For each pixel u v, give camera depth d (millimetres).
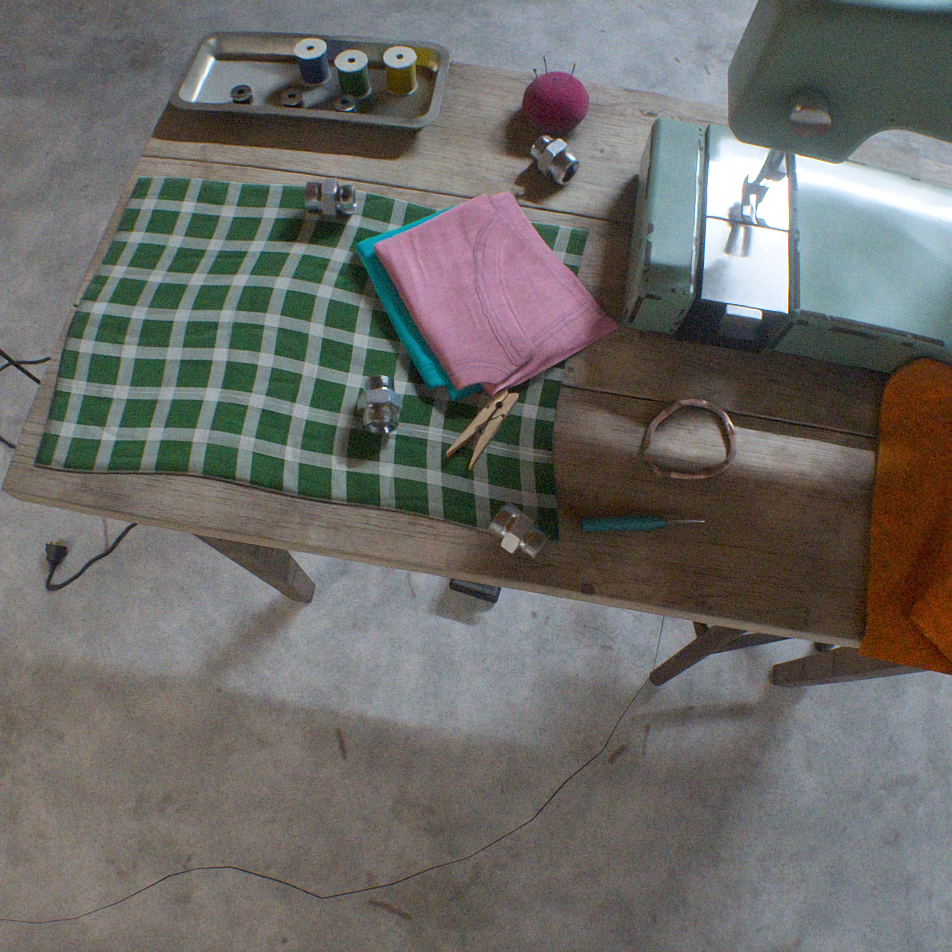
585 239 605
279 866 1111
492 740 1183
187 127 639
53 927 1059
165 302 577
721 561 519
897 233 545
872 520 530
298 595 1163
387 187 620
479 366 542
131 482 528
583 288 587
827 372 572
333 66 662
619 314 584
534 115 622
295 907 1092
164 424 542
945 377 537
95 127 1593
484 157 633
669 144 565
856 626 506
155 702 1188
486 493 530
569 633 1242
